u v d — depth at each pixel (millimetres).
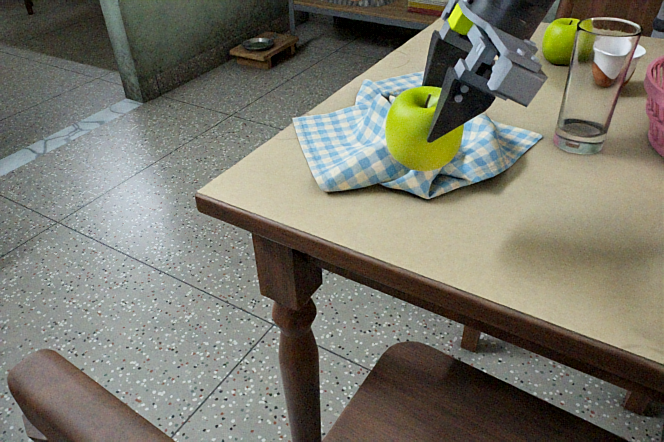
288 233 544
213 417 1219
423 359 788
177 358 1354
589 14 1197
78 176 2056
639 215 539
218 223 1794
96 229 1788
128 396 1270
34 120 2450
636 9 1153
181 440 1177
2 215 1868
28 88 2744
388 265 495
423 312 1451
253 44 2891
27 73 2907
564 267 483
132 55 2424
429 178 561
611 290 458
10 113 2516
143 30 2435
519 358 1322
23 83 2798
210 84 2713
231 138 2258
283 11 3253
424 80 481
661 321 430
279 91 2620
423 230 531
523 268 483
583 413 1198
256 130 2307
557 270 480
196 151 2180
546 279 471
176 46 2625
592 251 499
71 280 1595
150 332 1425
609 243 507
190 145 2221
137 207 1881
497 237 519
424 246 512
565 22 839
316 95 2570
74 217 1846
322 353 1353
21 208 1898
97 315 1479
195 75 2779
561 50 825
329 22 3413
